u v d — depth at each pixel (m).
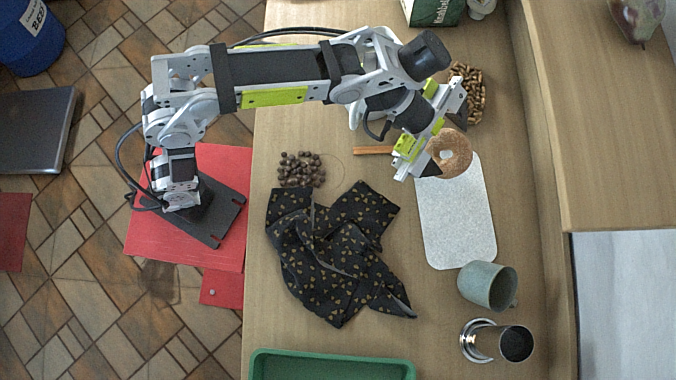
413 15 0.948
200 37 2.009
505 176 0.882
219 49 0.524
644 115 0.439
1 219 1.739
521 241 0.841
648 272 0.525
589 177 0.417
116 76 1.956
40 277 1.669
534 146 0.875
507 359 0.654
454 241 0.840
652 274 0.516
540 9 0.481
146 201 0.909
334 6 1.012
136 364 1.570
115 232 1.729
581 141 0.429
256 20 2.032
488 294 0.710
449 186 0.874
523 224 0.851
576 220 0.404
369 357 0.710
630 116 0.438
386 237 0.847
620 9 0.437
